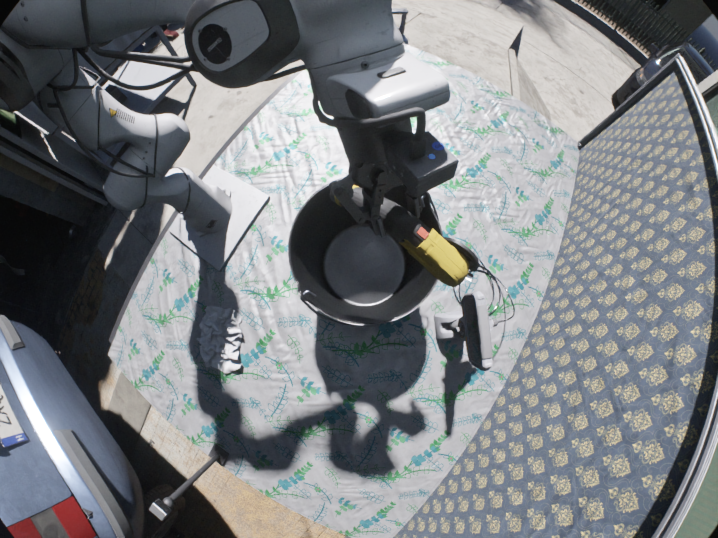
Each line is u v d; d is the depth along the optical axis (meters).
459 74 0.885
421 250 0.324
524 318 0.710
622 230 0.465
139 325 0.690
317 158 0.793
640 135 0.455
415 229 0.318
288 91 0.851
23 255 1.520
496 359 0.688
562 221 0.770
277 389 0.670
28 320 1.395
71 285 1.477
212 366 0.654
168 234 0.746
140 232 1.566
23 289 1.451
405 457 0.637
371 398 0.670
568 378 0.448
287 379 0.676
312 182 0.777
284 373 0.678
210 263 0.719
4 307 1.178
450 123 0.828
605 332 0.407
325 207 0.590
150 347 0.679
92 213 1.596
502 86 1.842
